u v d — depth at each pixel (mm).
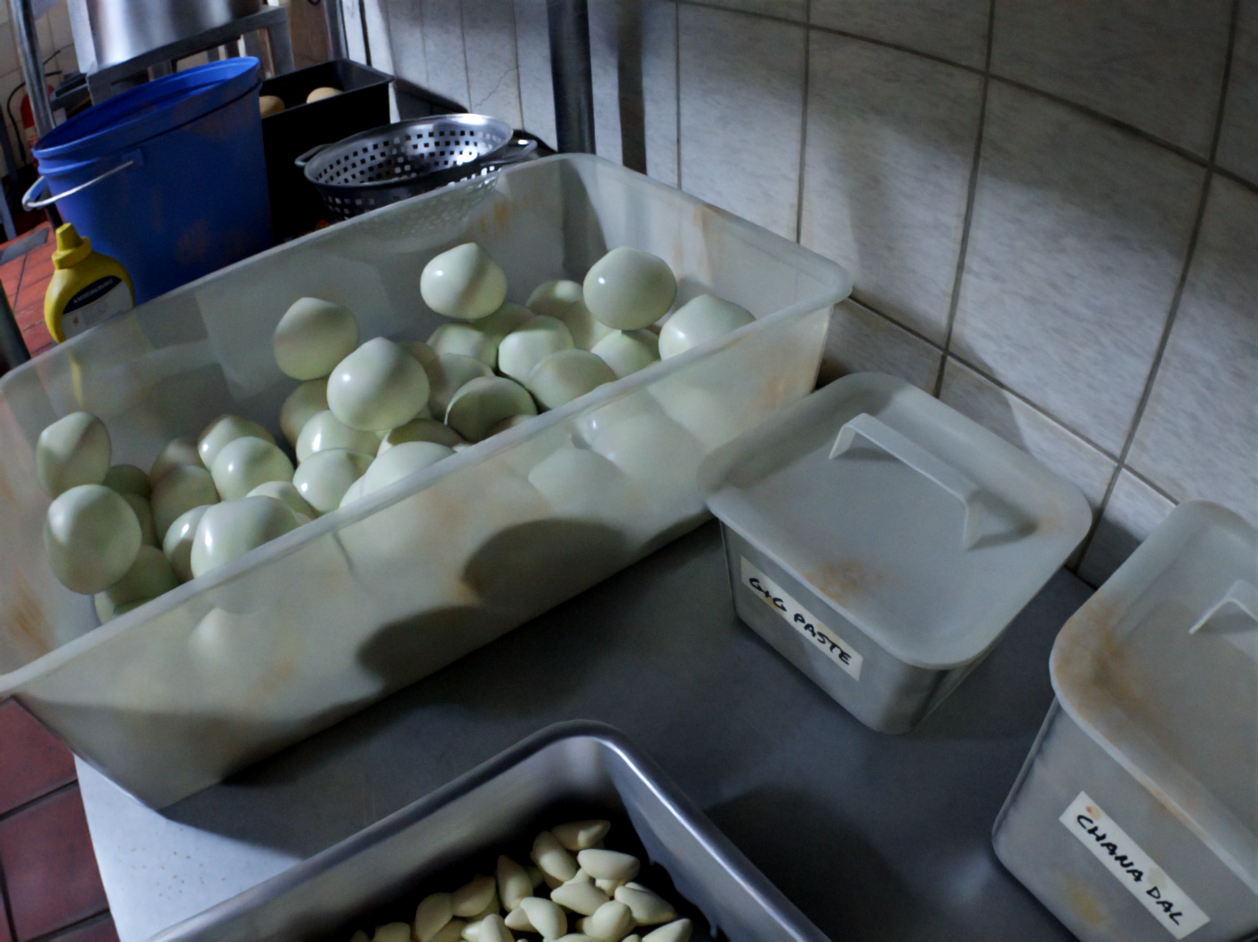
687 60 634
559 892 319
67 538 374
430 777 394
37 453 440
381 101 992
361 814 376
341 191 779
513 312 631
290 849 357
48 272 1677
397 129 940
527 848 359
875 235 553
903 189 511
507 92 921
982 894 324
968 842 347
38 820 591
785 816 371
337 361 546
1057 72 370
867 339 606
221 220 704
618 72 722
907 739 398
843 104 520
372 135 928
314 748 406
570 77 684
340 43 1242
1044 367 472
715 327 491
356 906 308
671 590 489
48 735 673
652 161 742
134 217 637
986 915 315
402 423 500
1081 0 332
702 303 502
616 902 312
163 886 331
